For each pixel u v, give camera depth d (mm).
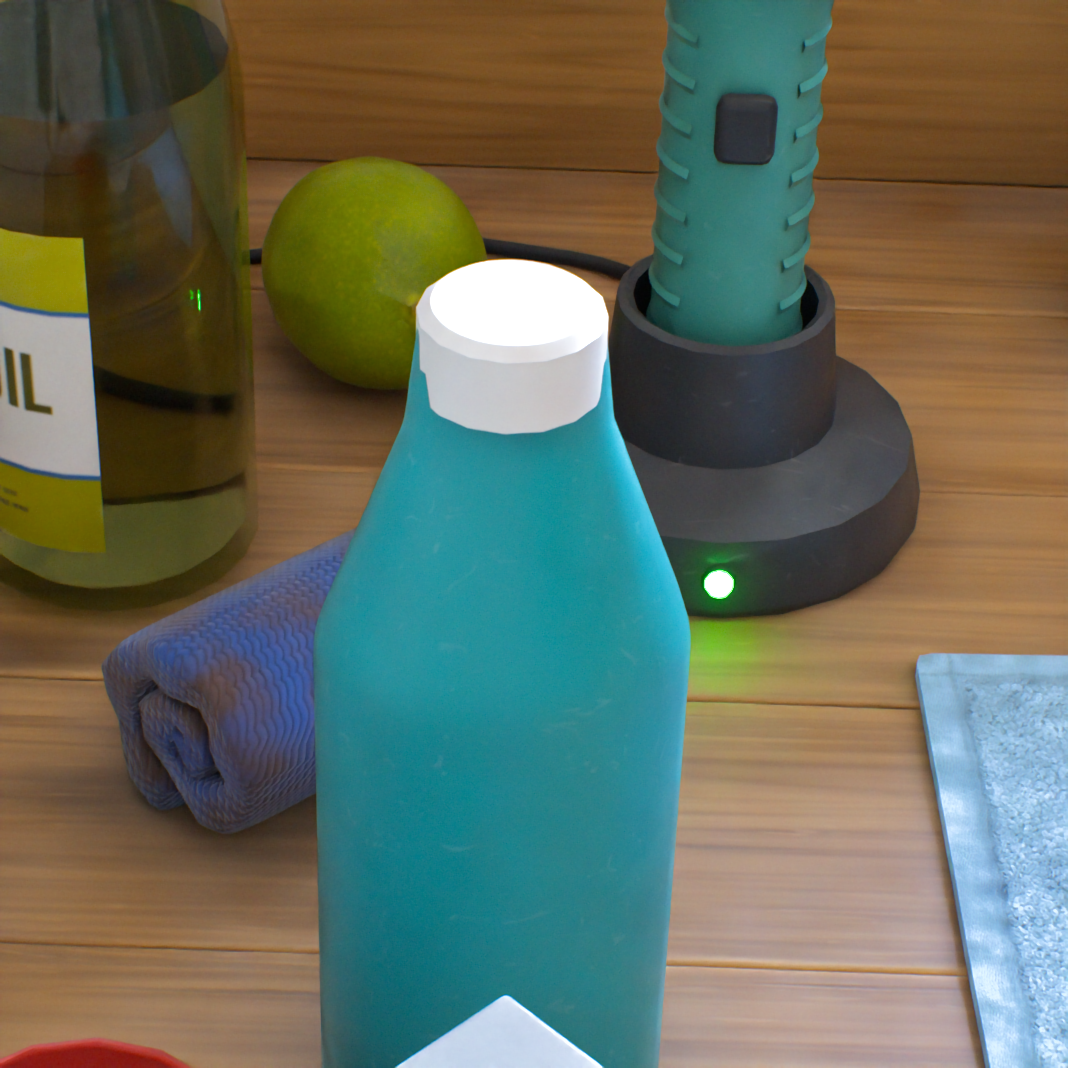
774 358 713
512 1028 448
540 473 492
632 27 875
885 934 638
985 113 889
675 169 696
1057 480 779
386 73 886
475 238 779
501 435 487
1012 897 642
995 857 653
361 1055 568
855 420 749
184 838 656
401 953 546
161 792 654
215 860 651
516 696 507
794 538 718
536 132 897
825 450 736
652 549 513
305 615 637
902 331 836
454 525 495
